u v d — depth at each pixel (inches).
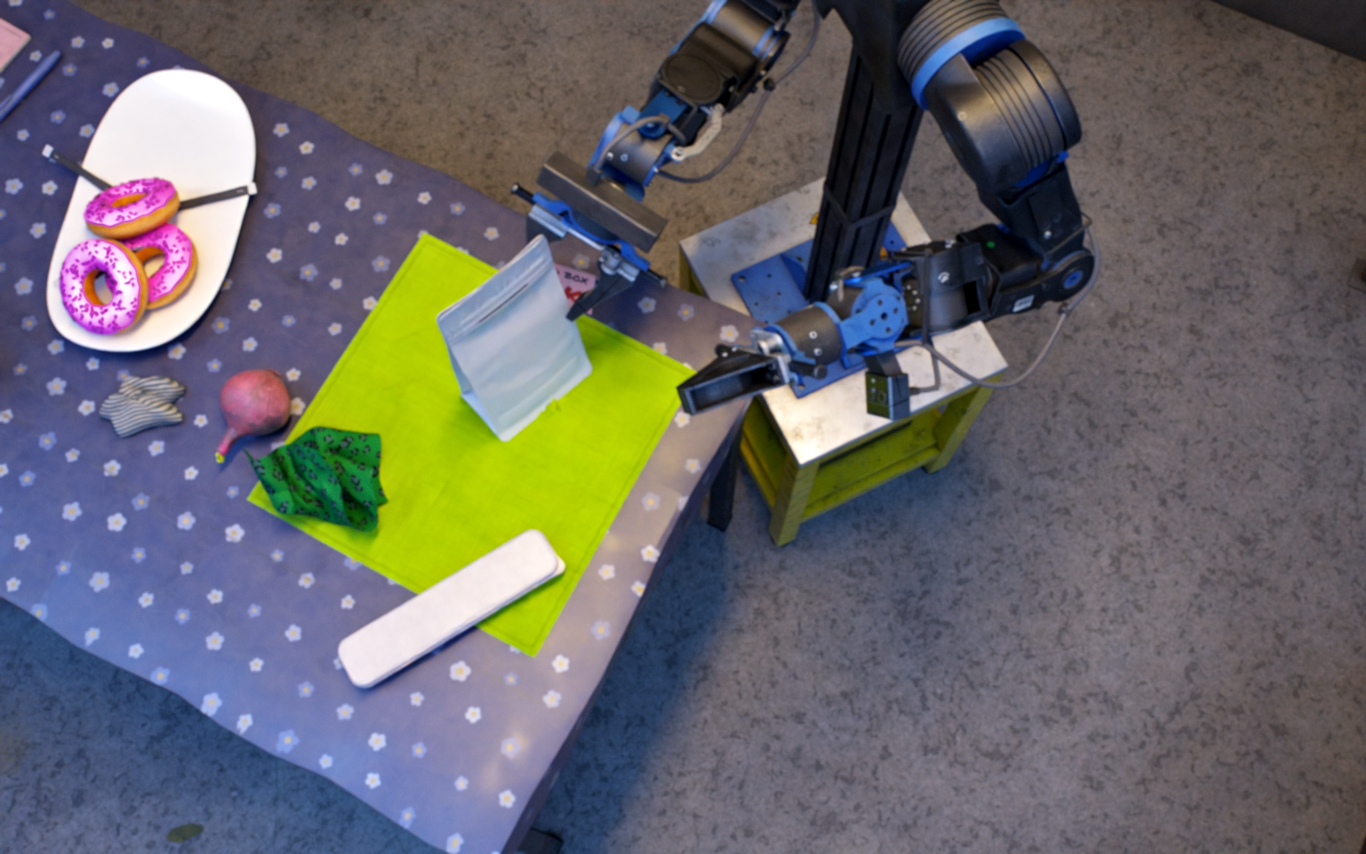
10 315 60.27
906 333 49.35
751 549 87.02
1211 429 89.51
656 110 49.68
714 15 54.18
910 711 83.47
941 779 82.08
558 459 57.73
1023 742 82.78
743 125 97.66
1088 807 81.45
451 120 98.01
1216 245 94.08
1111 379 90.77
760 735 83.05
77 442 58.21
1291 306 92.47
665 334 59.69
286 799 82.01
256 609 55.68
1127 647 84.69
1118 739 82.79
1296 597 85.67
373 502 55.35
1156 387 90.55
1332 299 92.62
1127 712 83.33
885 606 85.70
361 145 63.06
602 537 56.55
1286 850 80.52
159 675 54.80
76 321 57.79
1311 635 84.84
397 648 53.85
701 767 82.44
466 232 61.48
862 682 84.09
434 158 96.95
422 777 53.35
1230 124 97.34
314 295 60.47
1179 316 92.29
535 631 55.24
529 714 54.14
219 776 82.50
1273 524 87.29
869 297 47.43
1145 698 83.61
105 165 62.09
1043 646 84.75
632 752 82.78
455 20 100.92
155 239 59.24
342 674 54.75
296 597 55.84
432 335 59.73
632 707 83.70
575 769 82.46
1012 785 81.92
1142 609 85.49
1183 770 82.14
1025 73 42.85
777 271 72.77
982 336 71.81
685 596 86.02
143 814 81.79
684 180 54.31
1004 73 43.13
